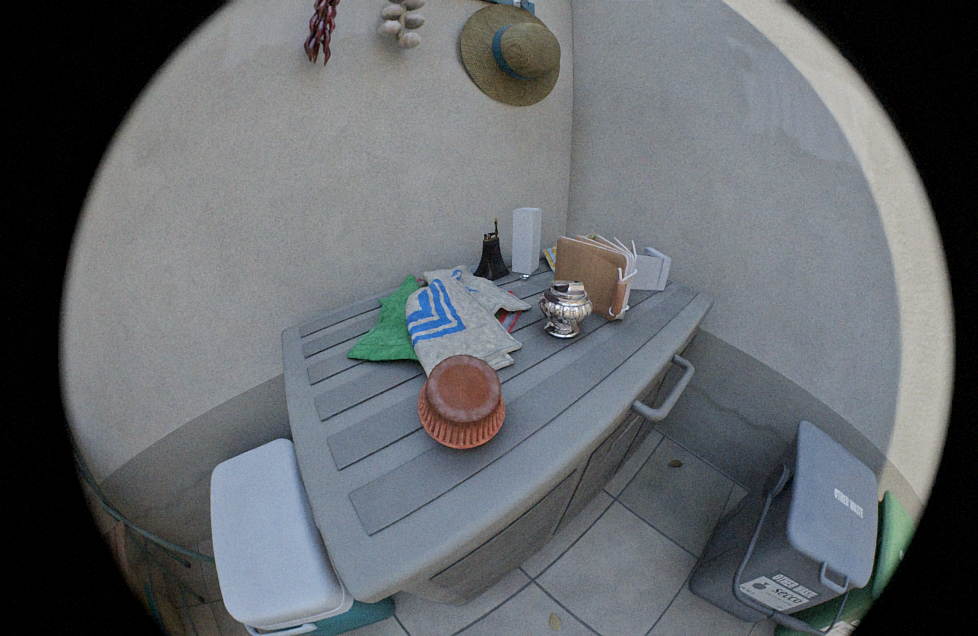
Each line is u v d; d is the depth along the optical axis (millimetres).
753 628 232
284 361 335
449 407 193
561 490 322
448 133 488
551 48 381
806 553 154
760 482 446
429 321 336
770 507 319
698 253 590
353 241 486
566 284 352
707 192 498
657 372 338
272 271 393
